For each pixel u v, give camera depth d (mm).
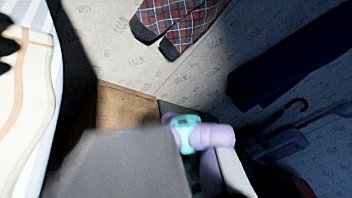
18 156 203
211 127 93
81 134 889
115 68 908
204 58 972
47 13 357
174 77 1033
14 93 238
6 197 181
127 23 754
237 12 815
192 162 99
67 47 782
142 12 650
